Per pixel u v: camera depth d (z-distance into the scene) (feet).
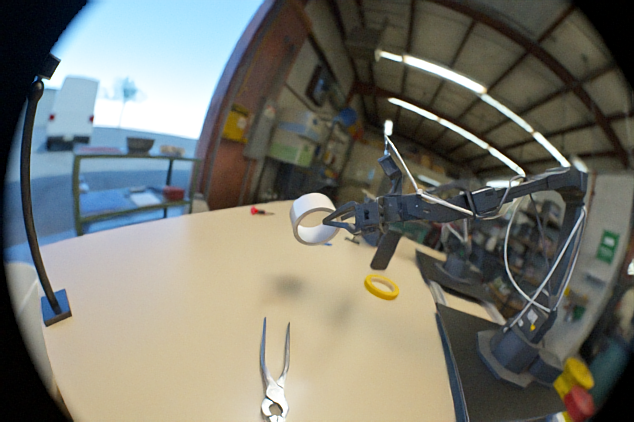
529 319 0.813
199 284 1.026
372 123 36.159
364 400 0.662
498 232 9.041
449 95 15.198
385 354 1.000
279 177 13.863
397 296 1.758
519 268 5.688
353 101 24.254
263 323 0.948
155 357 0.467
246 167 9.894
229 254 1.491
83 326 0.292
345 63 16.245
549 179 0.642
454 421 0.521
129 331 0.478
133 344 0.442
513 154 17.230
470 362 0.852
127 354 0.382
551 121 7.612
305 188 13.471
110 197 2.673
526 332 0.778
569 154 8.438
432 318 1.514
